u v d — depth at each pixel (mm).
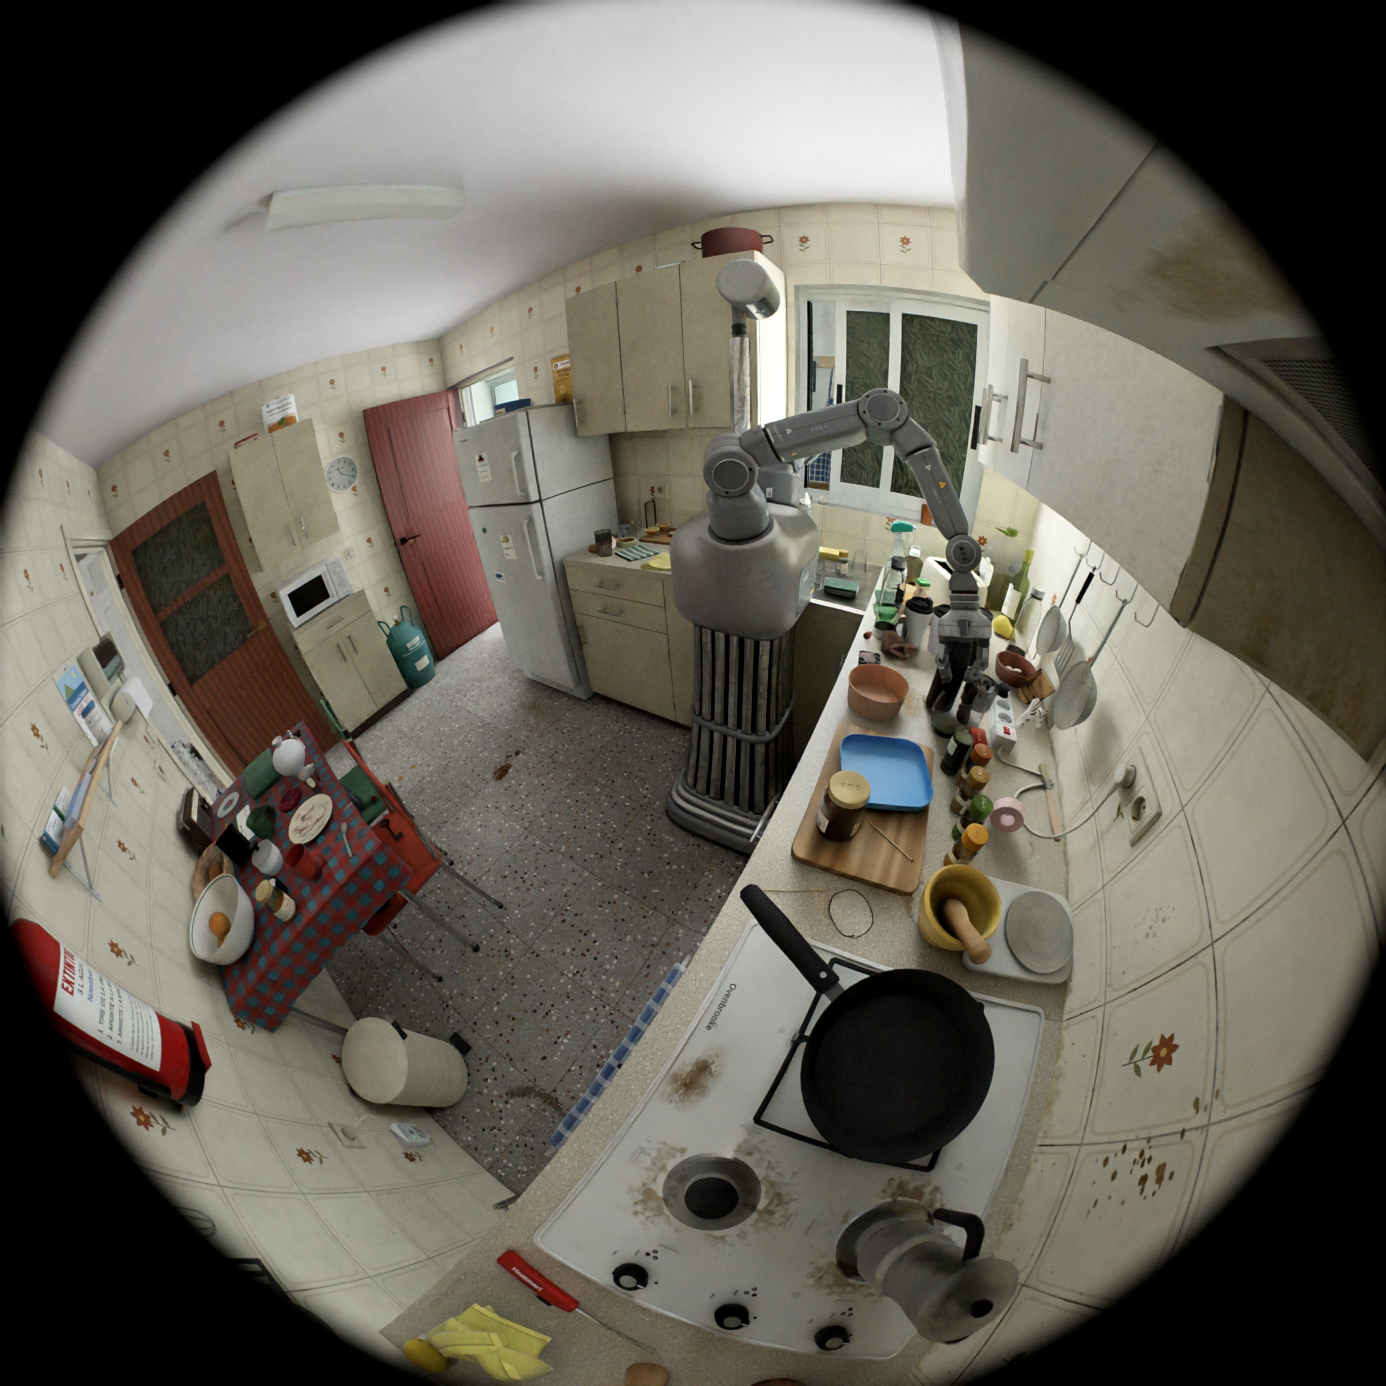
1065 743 697
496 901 1370
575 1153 284
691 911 1416
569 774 1963
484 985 1145
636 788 1889
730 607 987
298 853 667
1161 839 296
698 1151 290
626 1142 298
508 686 2564
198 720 1165
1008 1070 299
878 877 569
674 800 1622
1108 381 149
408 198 314
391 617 2475
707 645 1155
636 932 1351
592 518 1924
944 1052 319
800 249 910
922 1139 230
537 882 1504
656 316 1096
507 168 384
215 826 731
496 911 1389
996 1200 151
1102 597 609
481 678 2656
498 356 1783
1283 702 113
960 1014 340
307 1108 312
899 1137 247
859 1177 238
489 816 1758
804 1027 398
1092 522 218
